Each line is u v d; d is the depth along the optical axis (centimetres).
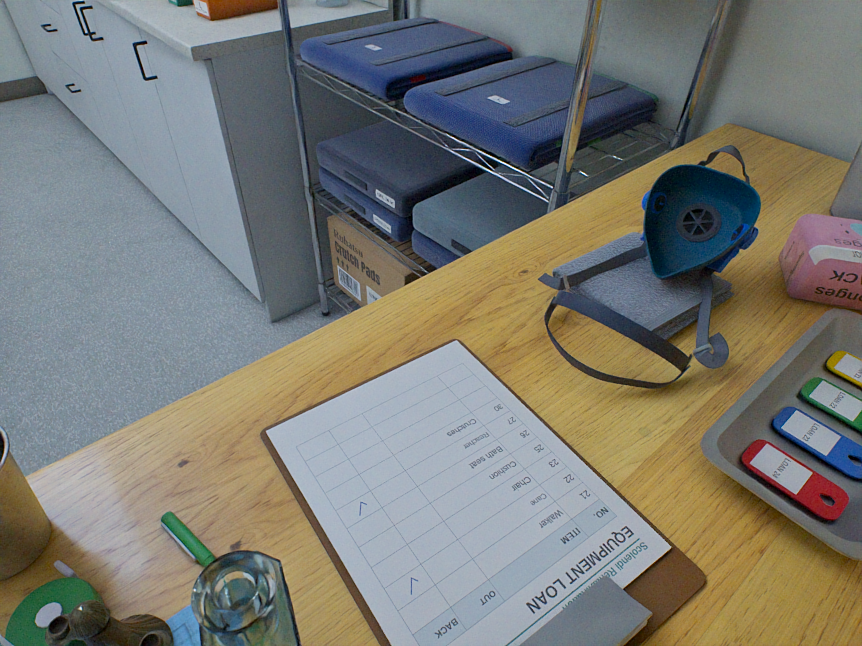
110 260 221.6
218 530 44.9
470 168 147.6
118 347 186.4
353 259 171.7
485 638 38.9
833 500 47.7
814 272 64.4
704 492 48.4
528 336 62.3
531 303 66.5
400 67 121.4
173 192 213.9
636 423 53.7
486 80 115.5
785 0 94.5
